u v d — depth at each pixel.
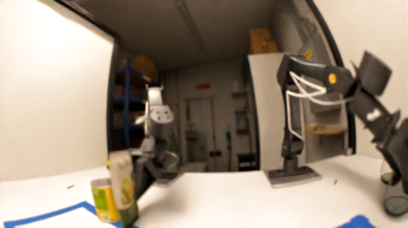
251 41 1.617
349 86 0.160
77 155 0.636
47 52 0.472
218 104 3.049
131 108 2.437
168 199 0.406
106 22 1.589
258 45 1.587
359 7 0.172
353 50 0.323
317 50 0.731
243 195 0.384
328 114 0.807
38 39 0.400
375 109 0.099
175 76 3.439
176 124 2.986
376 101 0.099
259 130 1.393
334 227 0.105
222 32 2.136
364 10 0.152
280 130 1.318
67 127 0.603
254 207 0.298
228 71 3.065
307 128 0.990
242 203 0.335
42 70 0.456
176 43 2.423
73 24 0.609
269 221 0.221
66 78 0.610
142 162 0.291
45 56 0.463
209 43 2.474
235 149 2.825
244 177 0.548
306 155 1.198
